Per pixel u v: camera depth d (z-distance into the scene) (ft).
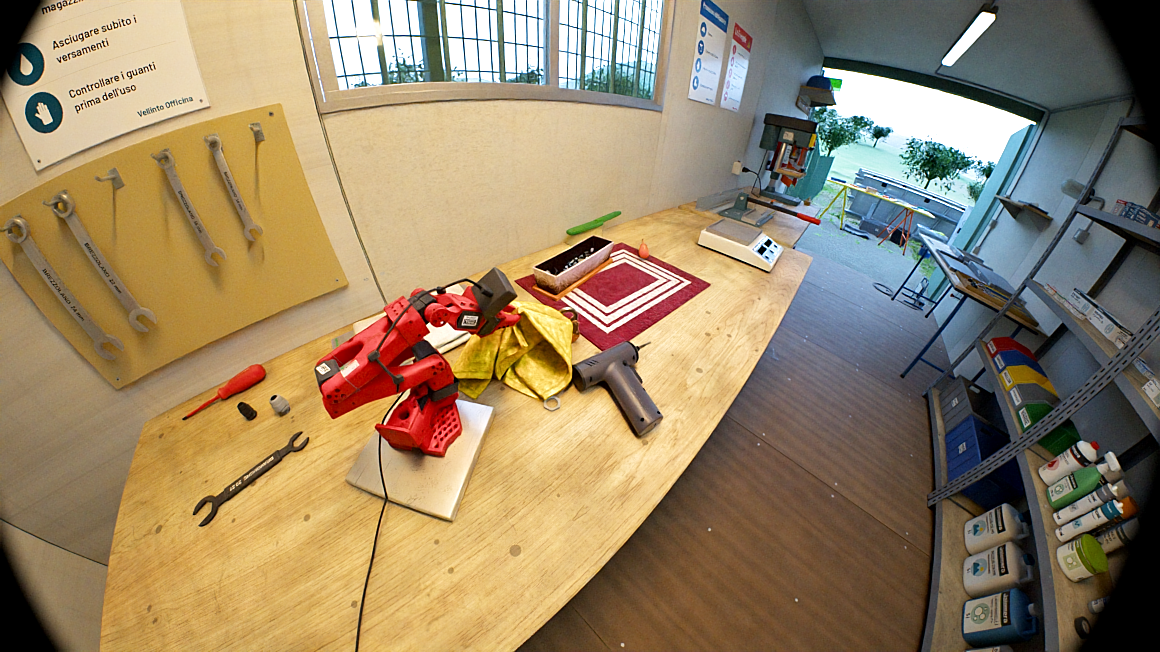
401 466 1.111
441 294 1.157
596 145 2.804
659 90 3.058
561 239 3.159
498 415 1.417
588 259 2.368
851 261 10.505
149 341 0.976
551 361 1.611
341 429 1.276
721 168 5.177
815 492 3.407
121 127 0.575
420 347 1.127
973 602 1.399
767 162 7.248
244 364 1.504
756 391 5.022
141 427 1.040
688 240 3.348
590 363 1.519
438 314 0.982
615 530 0.997
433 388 1.155
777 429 4.339
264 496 0.938
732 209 4.543
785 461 3.864
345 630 0.635
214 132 0.896
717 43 3.195
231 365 1.437
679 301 2.252
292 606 0.646
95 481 0.793
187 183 0.898
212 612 0.525
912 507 2.898
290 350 1.700
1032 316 2.746
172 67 0.633
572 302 2.208
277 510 0.906
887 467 3.508
